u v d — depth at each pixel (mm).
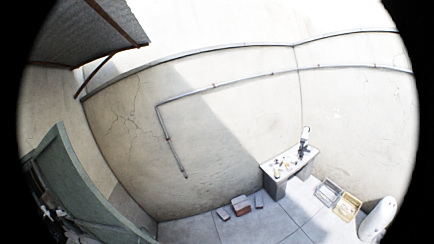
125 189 1222
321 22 1269
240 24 1256
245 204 1478
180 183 1413
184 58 1083
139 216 1184
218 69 1202
